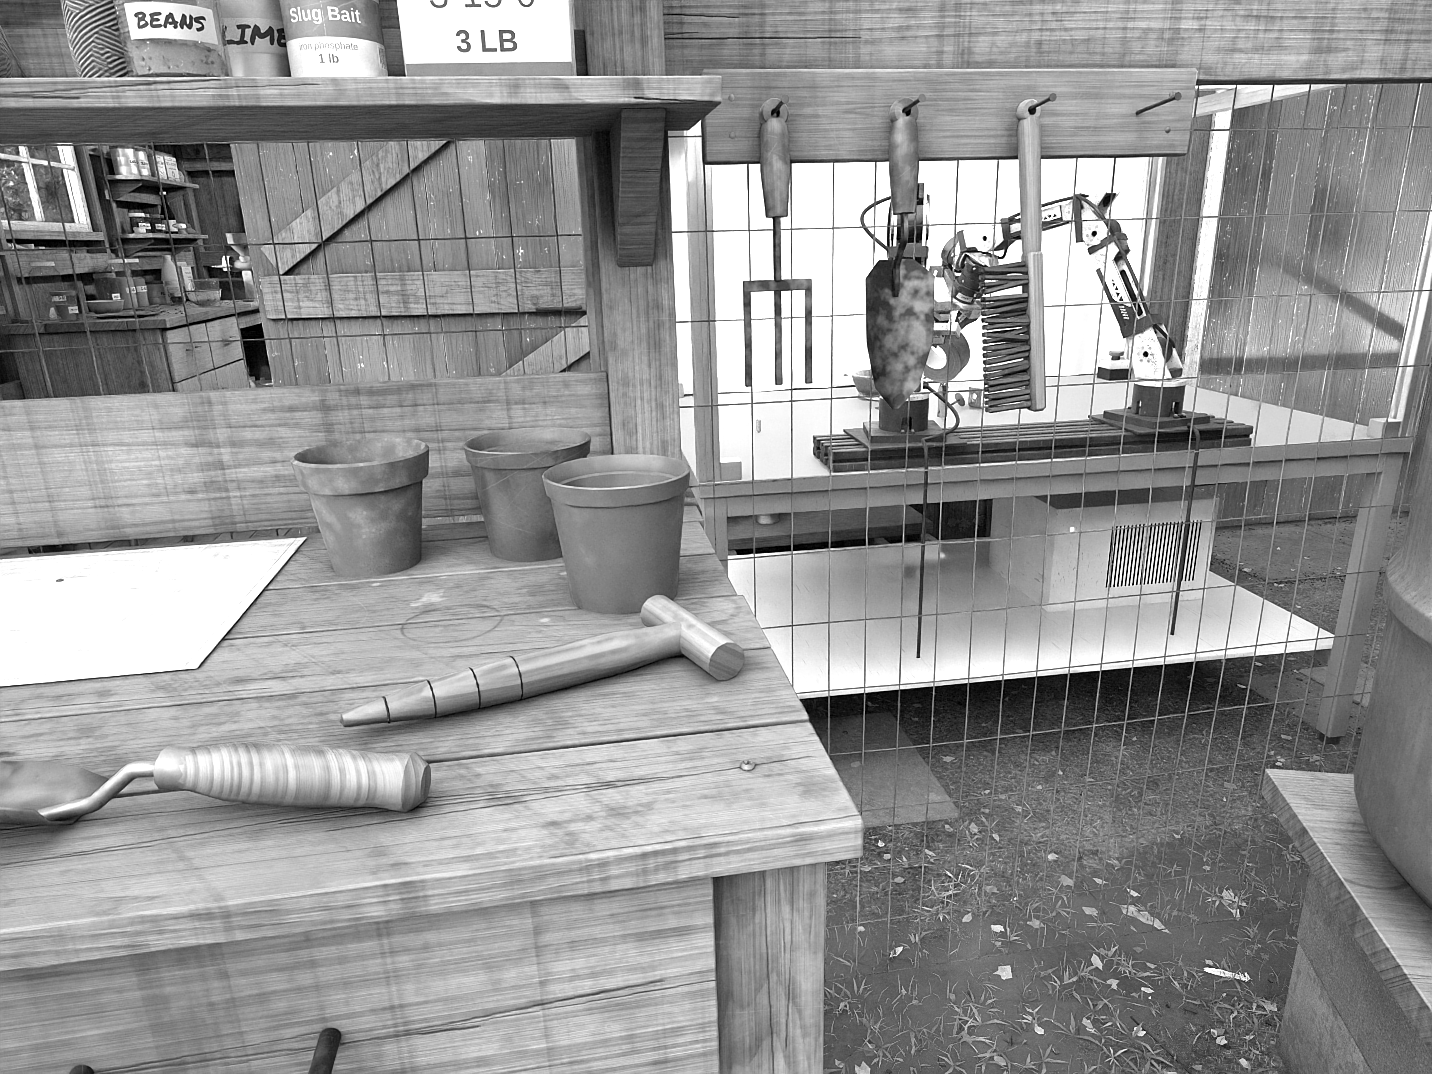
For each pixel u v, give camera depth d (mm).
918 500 1771
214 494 910
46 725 555
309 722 549
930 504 3355
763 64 976
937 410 2228
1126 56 1035
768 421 2236
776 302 1000
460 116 727
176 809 467
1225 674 2446
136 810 467
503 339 2760
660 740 518
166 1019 430
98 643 666
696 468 1710
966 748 2132
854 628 2222
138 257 5051
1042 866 1729
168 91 637
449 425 927
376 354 2789
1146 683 2411
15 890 411
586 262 987
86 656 645
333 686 594
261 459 907
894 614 2297
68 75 794
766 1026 507
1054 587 2263
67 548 3718
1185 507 2248
